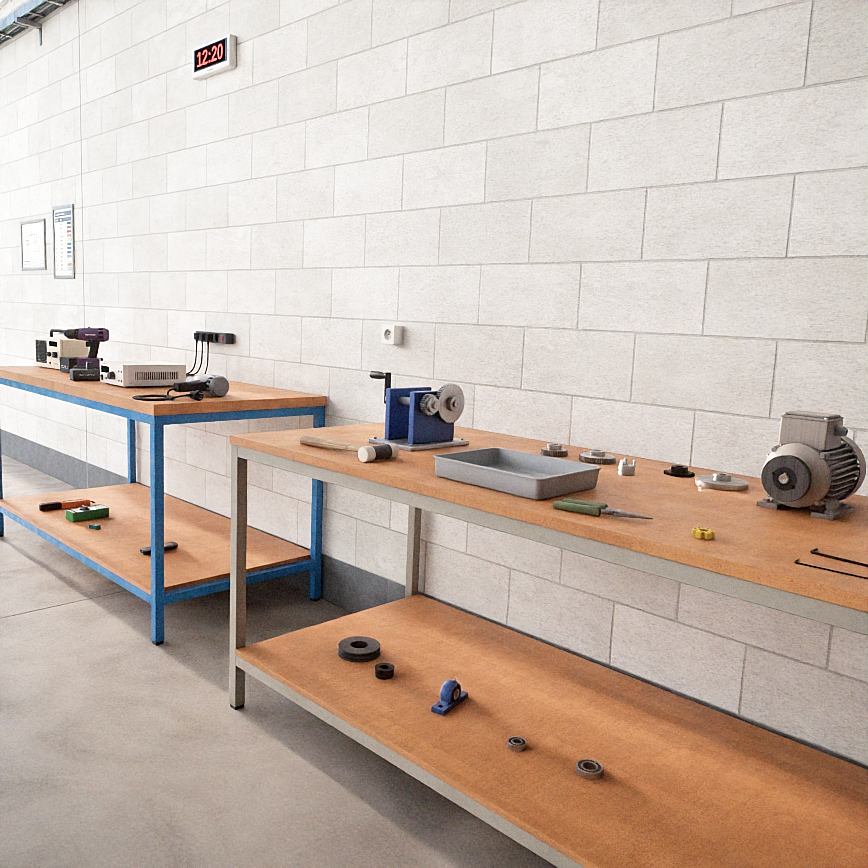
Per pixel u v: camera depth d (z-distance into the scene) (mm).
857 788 1782
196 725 2305
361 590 3181
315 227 3228
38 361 4034
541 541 1527
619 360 2275
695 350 2111
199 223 3873
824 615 1166
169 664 2691
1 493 4032
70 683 2526
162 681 2567
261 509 3659
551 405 2456
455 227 2687
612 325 2284
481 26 2547
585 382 2362
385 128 2896
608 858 1510
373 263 2994
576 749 1893
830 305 1866
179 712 2375
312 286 3270
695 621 2165
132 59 4245
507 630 2606
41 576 3498
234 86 3573
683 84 2083
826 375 1883
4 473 5543
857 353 1832
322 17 3105
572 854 1526
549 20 2363
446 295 2738
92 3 4542
